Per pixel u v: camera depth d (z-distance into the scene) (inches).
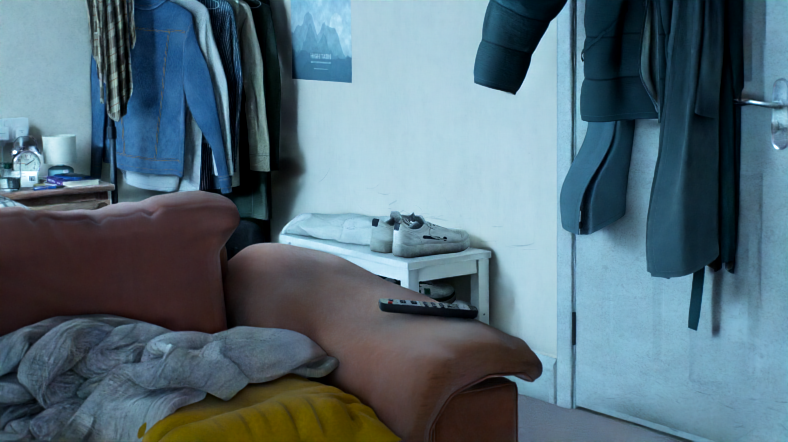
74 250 121.64
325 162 227.65
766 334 162.51
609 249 181.22
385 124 214.42
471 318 118.03
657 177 162.40
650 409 177.64
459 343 111.62
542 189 188.99
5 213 120.96
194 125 226.53
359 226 203.76
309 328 122.80
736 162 162.68
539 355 192.15
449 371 110.17
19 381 111.96
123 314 123.19
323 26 224.50
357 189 221.55
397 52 210.53
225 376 107.58
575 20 181.54
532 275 192.07
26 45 226.72
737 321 165.70
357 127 220.05
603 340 183.12
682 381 173.08
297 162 233.92
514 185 193.22
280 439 103.85
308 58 228.48
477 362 111.27
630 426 180.24
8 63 225.45
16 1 225.14
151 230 125.45
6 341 113.22
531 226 191.33
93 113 232.43
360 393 114.39
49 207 211.45
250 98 227.38
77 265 121.40
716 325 168.21
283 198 238.19
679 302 172.29
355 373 115.78
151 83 226.26
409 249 192.49
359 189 221.13
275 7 234.77
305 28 228.43
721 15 158.42
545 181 188.40
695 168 159.52
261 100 226.57
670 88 161.21
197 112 222.16
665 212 161.73
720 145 162.03
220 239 129.08
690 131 158.74
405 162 211.47
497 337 113.53
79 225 122.93
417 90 207.68
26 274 119.69
